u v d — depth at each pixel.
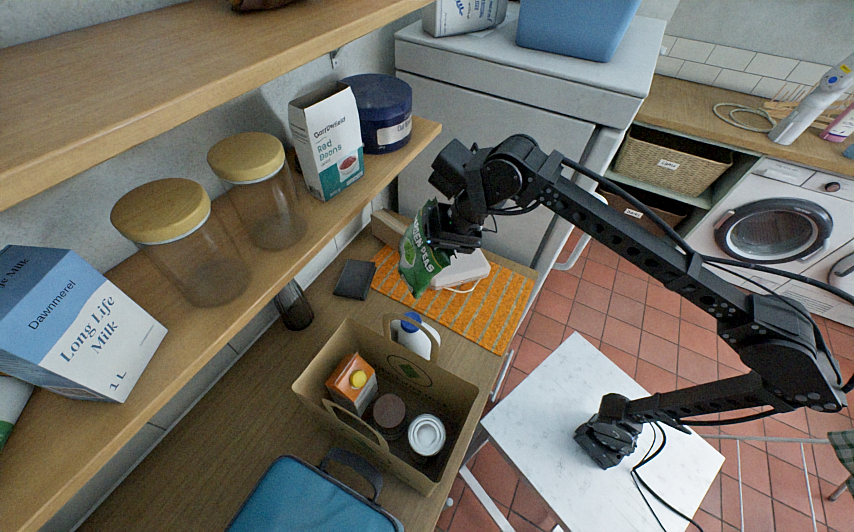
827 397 0.393
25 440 0.358
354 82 0.713
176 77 0.308
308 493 0.471
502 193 0.445
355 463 0.521
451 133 0.911
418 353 0.657
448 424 0.755
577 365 0.956
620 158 2.014
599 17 0.668
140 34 0.371
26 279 0.293
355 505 0.467
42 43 0.345
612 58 0.747
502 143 0.472
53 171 0.234
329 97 0.513
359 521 0.454
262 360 0.833
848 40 1.644
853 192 1.584
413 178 1.095
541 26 0.721
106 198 0.465
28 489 0.332
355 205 0.614
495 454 1.518
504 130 0.832
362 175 0.668
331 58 0.722
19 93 0.278
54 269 0.302
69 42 0.350
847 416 1.686
